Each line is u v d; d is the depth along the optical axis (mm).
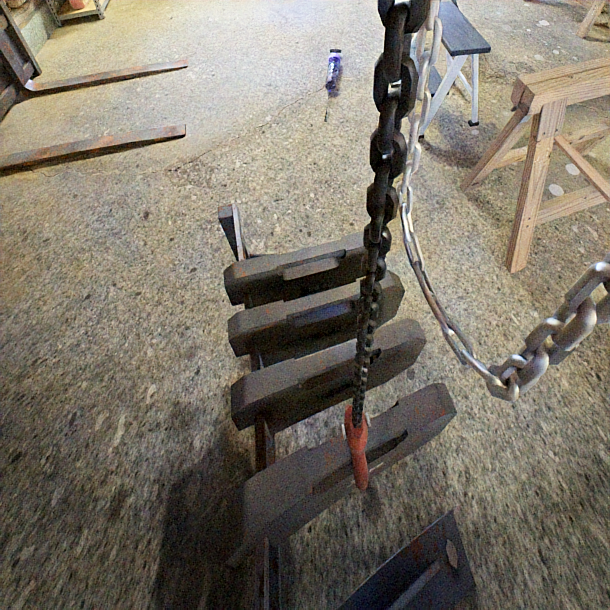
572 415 859
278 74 2144
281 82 2080
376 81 106
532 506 765
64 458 838
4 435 879
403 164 120
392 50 92
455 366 929
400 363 667
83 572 741
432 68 1729
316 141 1700
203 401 885
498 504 764
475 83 1589
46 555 760
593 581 723
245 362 950
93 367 951
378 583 702
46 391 924
